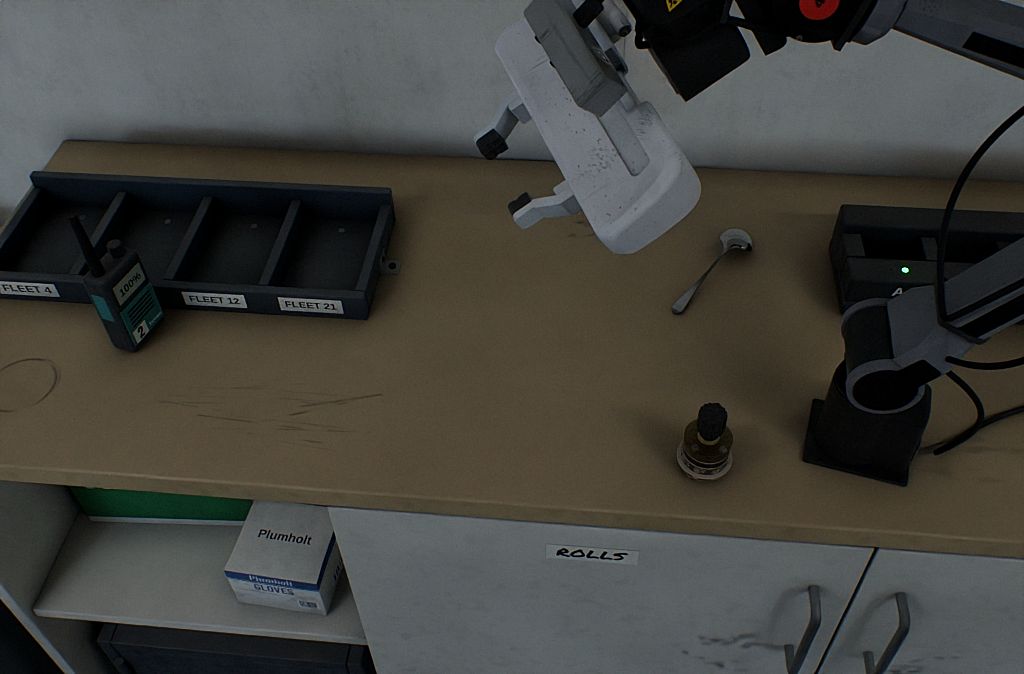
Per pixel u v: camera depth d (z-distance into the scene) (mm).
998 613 943
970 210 1050
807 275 1086
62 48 1198
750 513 875
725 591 966
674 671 1112
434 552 969
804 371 989
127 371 1010
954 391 967
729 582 953
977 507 874
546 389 981
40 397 989
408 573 1006
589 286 1082
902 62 1096
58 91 1247
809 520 869
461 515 918
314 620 1221
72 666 1350
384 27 1131
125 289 978
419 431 948
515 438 939
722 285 1078
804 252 1112
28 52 1207
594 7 598
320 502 920
